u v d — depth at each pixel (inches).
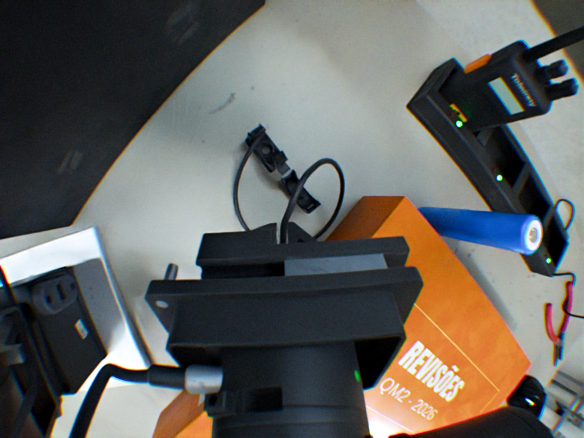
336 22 9.84
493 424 2.46
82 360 7.56
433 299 7.94
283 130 9.90
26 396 3.71
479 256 11.51
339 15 9.83
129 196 9.33
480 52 10.80
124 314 9.18
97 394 3.05
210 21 7.39
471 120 8.96
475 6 8.86
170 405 9.73
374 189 10.52
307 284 3.89
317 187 10.21
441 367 8.25
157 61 6.85
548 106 5.90
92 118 6.14
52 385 6.03
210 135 9.57
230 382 3.30
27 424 3.68
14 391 3.74
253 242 4.60
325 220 10.34
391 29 10.16
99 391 3.11
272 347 3.44
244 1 7.91
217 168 9.69
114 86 6.02
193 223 9.72
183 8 5.84
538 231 5.62
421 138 10.66
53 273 7.68
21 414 3.37
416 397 8.22
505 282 11.94
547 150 11.82
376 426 8.10
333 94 10.04
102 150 7.71
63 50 3.75
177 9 5.68
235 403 2.97
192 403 8.26
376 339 4.61
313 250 4.39
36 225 6.63
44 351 6.09
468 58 10.77
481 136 9.35
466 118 9.09
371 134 10.35
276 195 10.04
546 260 10.46
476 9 8.96
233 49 9.42
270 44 9.58
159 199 9.49
